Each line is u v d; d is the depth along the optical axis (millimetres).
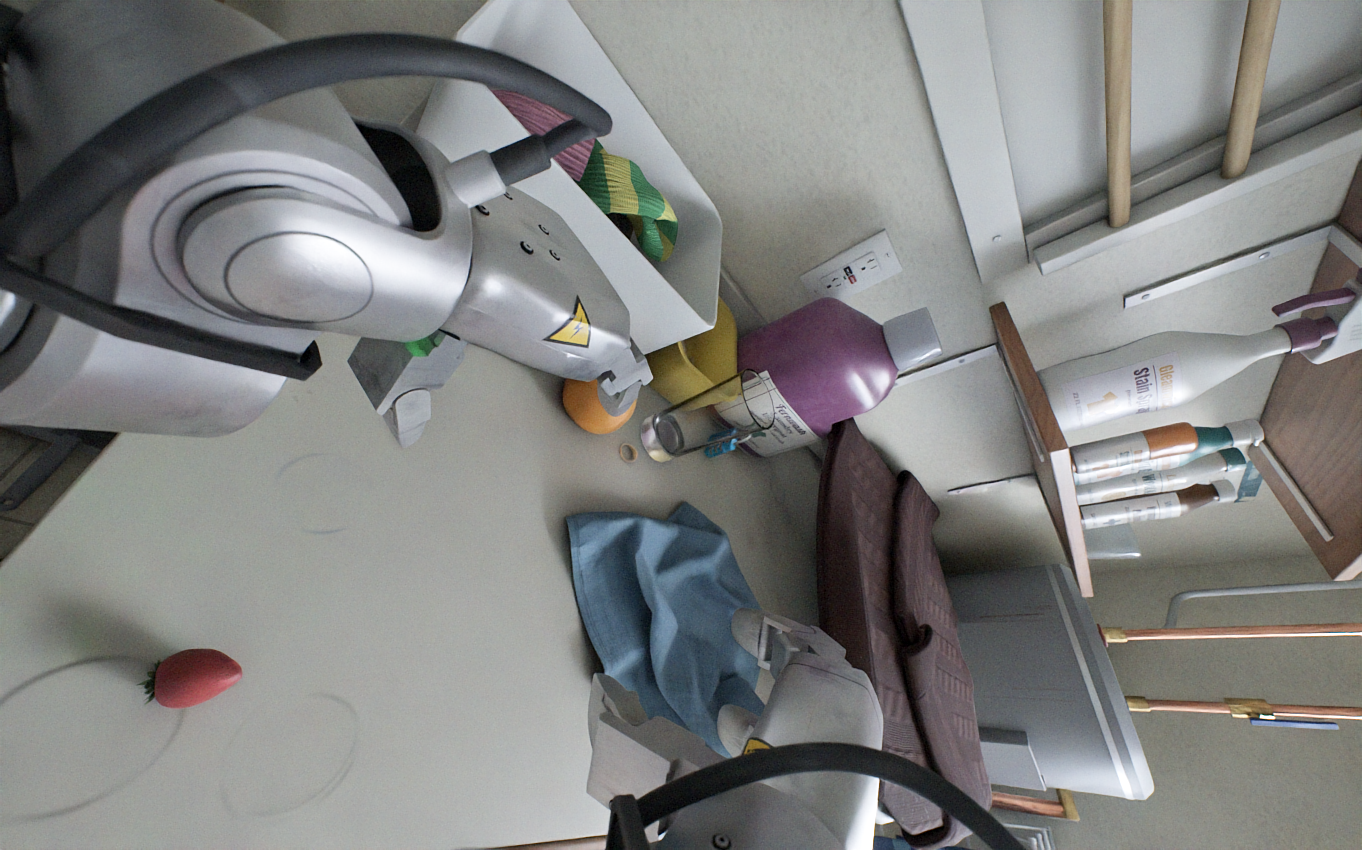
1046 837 1118
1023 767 964
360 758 239
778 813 103
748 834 94
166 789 188
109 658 186
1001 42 380
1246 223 490
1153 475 653
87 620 185
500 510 343
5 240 70
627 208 367
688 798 98
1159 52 376
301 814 217
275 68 67
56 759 171
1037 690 961
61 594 182
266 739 215
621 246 335
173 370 99
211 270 87
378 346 171
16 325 84
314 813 220
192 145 76
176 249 86
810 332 520
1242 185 414
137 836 180
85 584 187
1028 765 956
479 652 302
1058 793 1027
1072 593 1015
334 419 273
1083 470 589
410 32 417
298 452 255
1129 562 1304
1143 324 612
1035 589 1069
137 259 83
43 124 77
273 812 210
